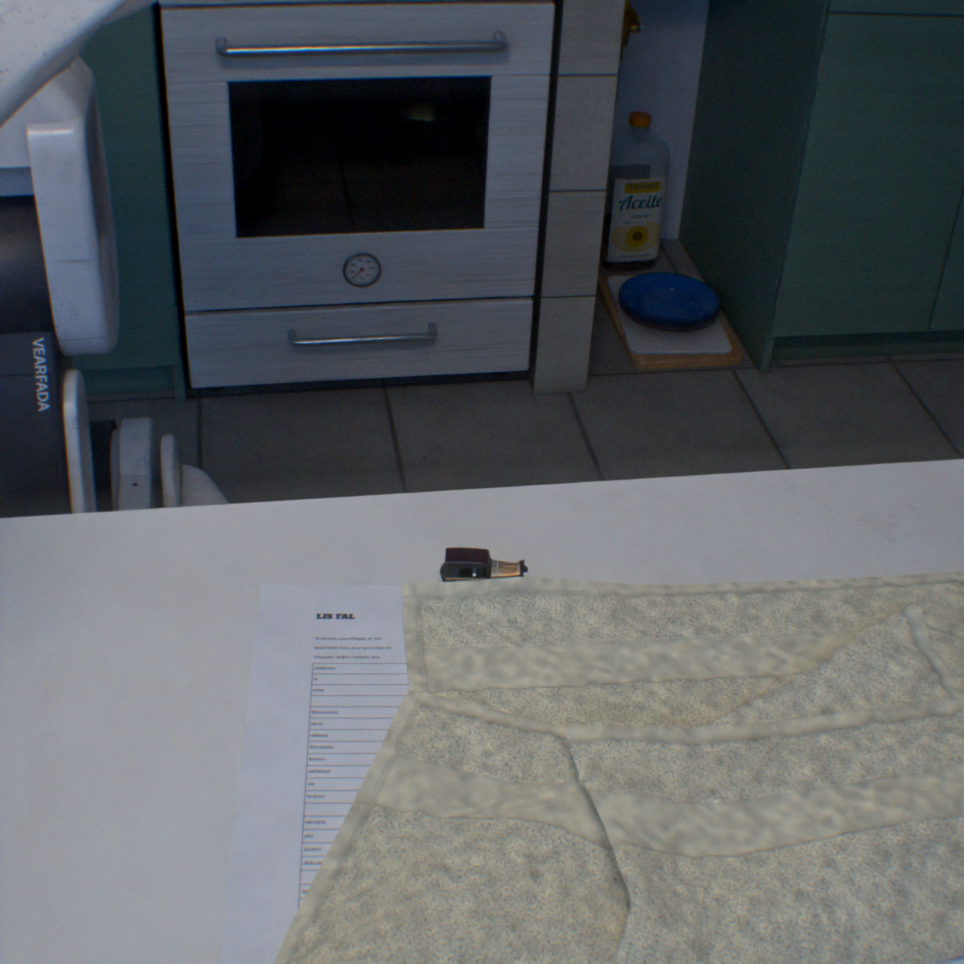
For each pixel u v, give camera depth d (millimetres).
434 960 611
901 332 2665
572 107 2191
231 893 667
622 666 803
